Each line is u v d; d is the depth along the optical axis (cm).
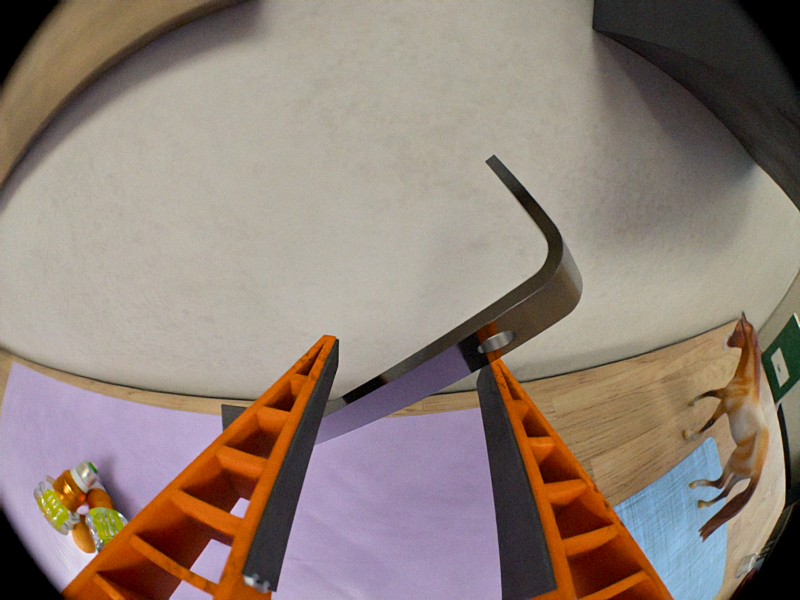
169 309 16.1
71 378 22.4
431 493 21.0
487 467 22.4
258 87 8.2
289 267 14.9
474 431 24.8
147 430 21.4
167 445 20.9
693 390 25.0
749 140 5.0
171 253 13.0
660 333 27.1
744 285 23.7
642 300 20.9
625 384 27.1
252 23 6.1
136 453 19.2
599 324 22.6
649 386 26.5
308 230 13.4
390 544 17.8
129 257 12.5
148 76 6.1
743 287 24.1
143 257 12.7
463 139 10.8
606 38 6.6
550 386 27.7
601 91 8.7
